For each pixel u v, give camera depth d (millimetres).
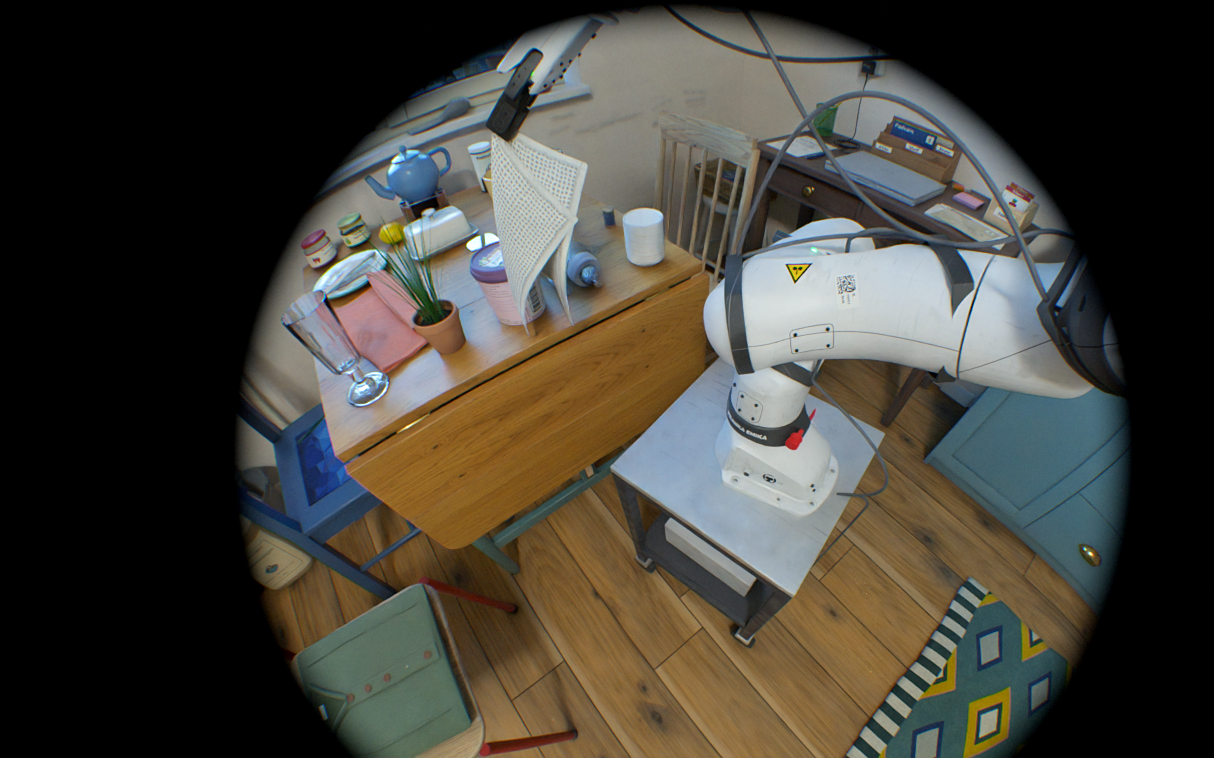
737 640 1079
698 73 1338
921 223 952
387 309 715
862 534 1256
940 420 1516
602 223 894
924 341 311
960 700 968
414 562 1201
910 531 1259
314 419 953
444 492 708
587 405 820
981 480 1220
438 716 564
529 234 459
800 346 373
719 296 371
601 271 779
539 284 669
